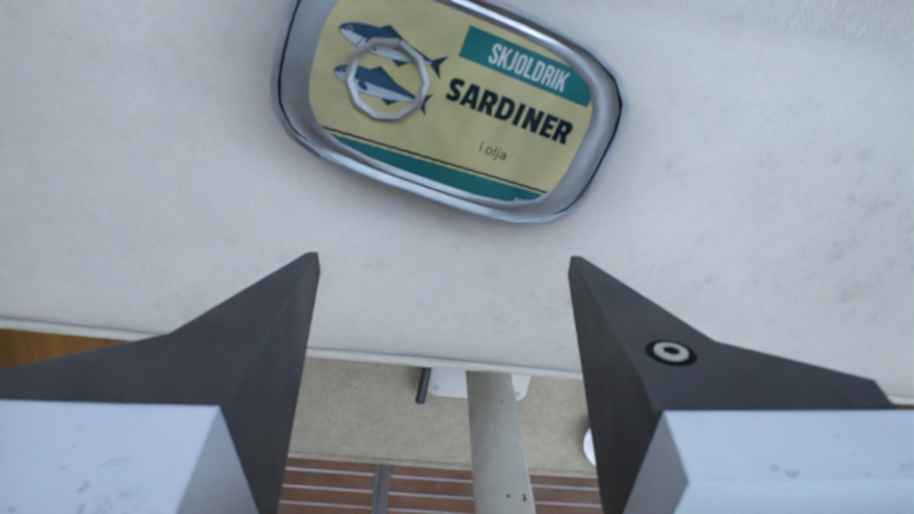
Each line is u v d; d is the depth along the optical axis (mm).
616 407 98
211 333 96
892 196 211
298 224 209
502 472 562
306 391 826
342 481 1253
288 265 126
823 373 87
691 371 87
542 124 170
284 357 107
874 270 227
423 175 177
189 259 215
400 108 167
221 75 181
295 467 1228
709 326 238
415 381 822
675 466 73
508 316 234
